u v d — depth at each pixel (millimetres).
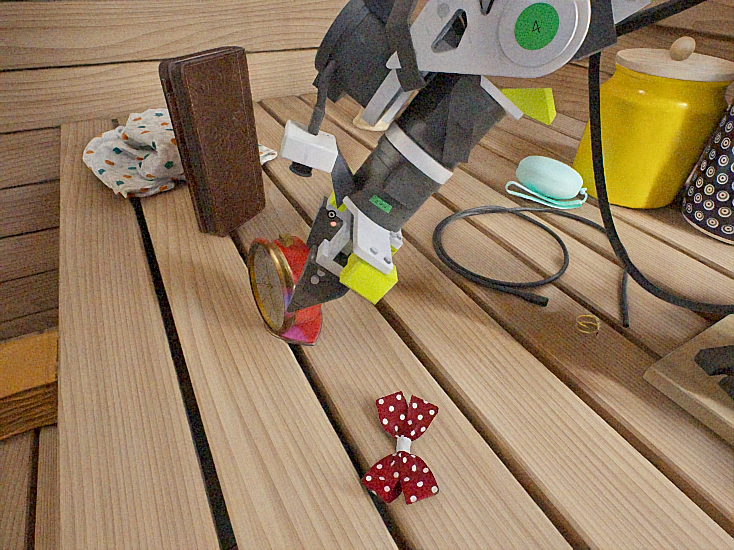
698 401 321
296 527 260
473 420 337
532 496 296
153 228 515
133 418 315
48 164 809
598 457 301
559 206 581
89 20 720
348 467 290
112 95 796
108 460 289
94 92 780
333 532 258
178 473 284
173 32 786
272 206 565
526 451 303
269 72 908
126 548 249
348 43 256
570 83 887
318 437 307
